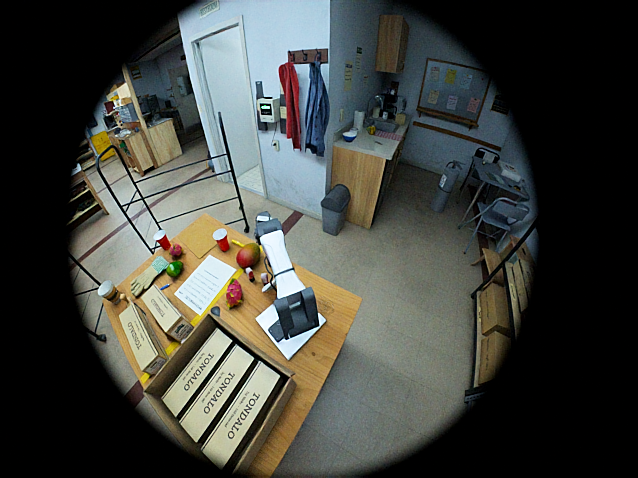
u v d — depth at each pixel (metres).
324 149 1.738
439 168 3.256
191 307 0.821
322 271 1.906
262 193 2.928
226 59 2.284
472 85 2.201
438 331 1.395
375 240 2.169
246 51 1.611
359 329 1.482
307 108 1.534
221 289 0.893
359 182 2.011
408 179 3.142
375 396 1.126
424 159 3.338
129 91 2.884
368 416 1.041
